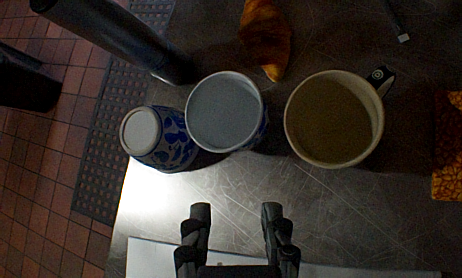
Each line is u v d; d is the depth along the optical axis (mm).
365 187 391
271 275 129
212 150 383
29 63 1822
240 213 439
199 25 507
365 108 375
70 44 1933
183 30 516
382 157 389
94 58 1835
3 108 2098
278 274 130
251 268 132
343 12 432
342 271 373
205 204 233
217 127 451
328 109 404
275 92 448
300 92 342
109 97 1746
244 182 444
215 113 448
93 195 1680
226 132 453
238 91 436
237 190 446
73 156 1782
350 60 420
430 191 364
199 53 498
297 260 188
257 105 442
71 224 1715
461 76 368
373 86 326
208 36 498
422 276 341
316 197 409
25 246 1834
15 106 1699
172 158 441
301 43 446
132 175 507
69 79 1884
